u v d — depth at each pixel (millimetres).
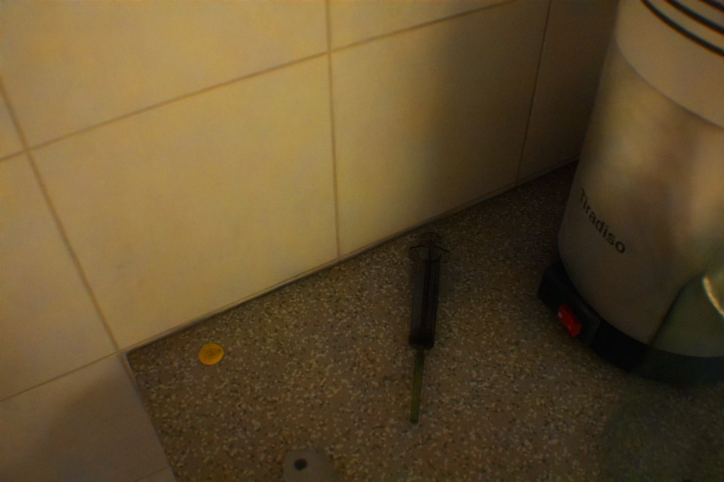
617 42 385
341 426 465
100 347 491
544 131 622
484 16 486
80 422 533
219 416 469
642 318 442
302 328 526
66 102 357
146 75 374
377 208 563
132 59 363
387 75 474
